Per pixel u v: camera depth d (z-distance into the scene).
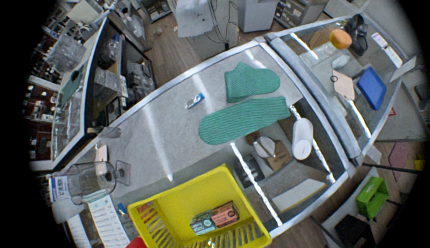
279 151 0.412
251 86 0.269
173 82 0.304
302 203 0.213
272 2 1.045
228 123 0.258
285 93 0.273
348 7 1.190
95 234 0.270
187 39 1.599
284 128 0.521
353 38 0.286
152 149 0.257
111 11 0.775
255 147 0.232
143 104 0.294
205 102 0.281
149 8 1.751
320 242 0.694
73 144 0.278
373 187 0.585
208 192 0.220
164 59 1.517
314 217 0.814
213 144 0.249
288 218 0.194
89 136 0.314
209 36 1.123
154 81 1.342
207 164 0.534
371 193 0.556
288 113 0.256
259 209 0.918
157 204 0.209
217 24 1.018
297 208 0.207
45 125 0.635
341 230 0.532
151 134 0.268
